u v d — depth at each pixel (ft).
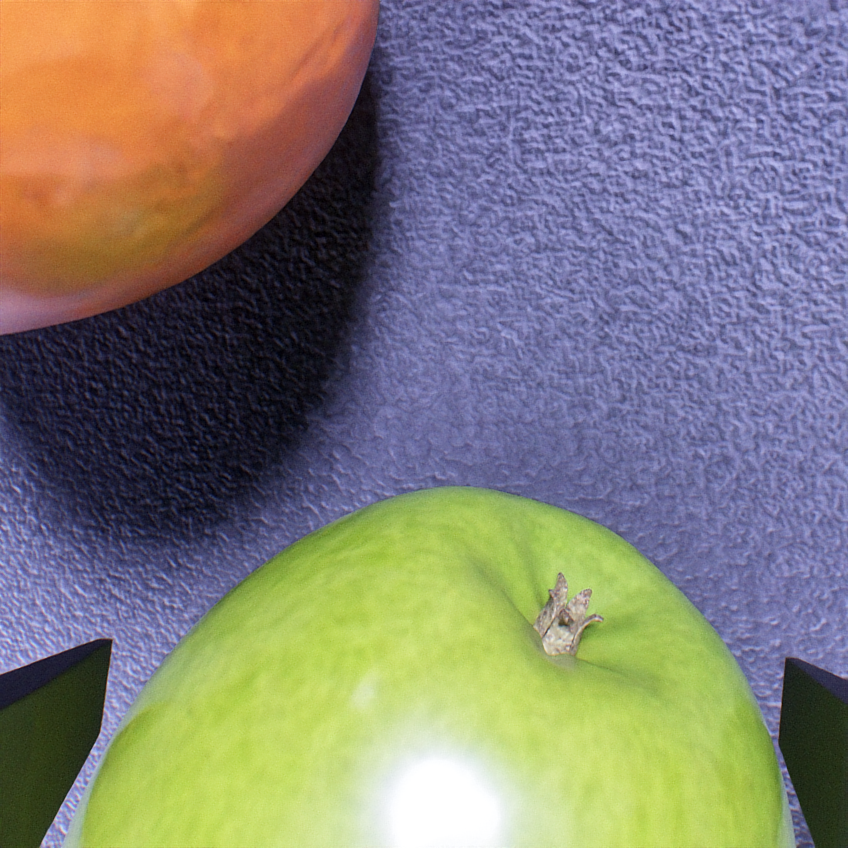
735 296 0.360
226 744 0.225
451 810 0.211
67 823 0.479
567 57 0.359
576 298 0.374
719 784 0.243
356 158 0.385
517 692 0.235
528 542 0.315
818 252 0.351
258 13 0.211
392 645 0.240
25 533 0.454
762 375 0.363
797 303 0.355
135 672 0.454
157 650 0.448
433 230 0.383
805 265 0.352
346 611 0.252
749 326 0.361
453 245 0.382
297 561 0.287
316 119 0.251
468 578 0.269
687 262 0.362
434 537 0.285
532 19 0.360
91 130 0.184
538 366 0.382
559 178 0.368
